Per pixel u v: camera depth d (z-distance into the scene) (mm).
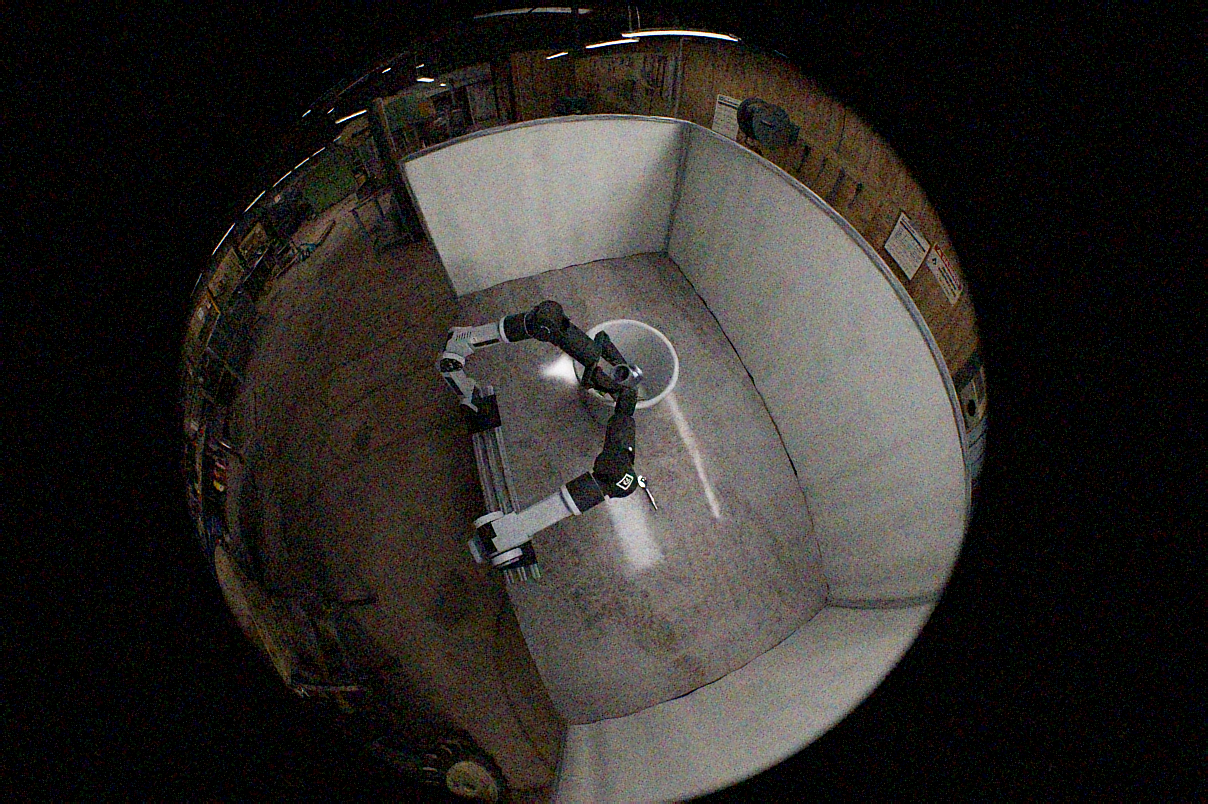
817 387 753
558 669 694
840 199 784
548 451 1008
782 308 806
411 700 1049
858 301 487
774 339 906
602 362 1028
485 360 1165
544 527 473
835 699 169
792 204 559
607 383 643
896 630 202
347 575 1458
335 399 2068
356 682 706
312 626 841
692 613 762
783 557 809
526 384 1114
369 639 1252
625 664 697
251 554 1215
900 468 428
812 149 728
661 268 1377
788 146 883
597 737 480
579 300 1284
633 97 1868
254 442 1887
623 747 399
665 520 902
